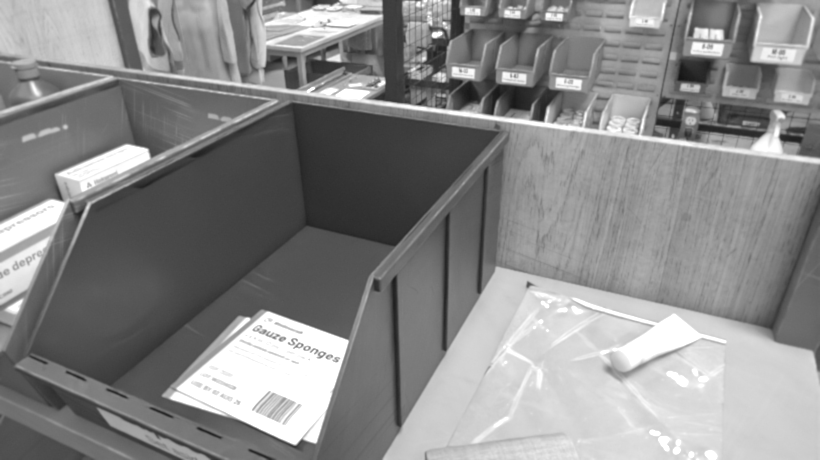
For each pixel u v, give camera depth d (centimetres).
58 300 47.2
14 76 90.4
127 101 82.1
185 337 59.5
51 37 122.4
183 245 58.8
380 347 41.8
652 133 226.9
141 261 54.3
